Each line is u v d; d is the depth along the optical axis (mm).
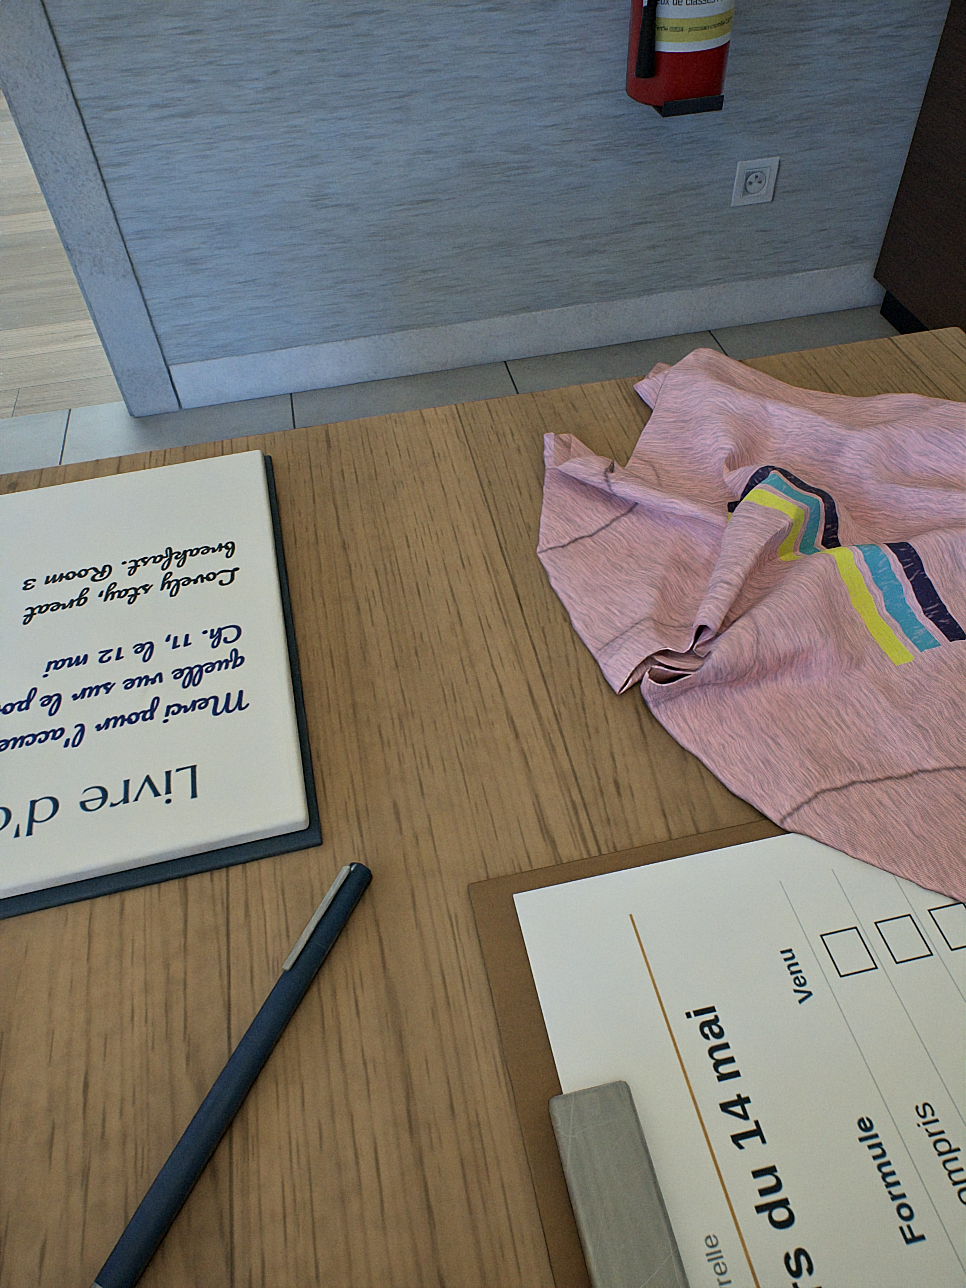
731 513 382
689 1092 241
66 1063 258
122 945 281
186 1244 227
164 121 1473
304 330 1779
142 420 1824
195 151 1513
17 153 2856
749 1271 215
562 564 381
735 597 324
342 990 268
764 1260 216
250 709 327
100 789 306
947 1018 251
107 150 1487
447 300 1792
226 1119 240
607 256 1792
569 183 1674
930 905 273
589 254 1782
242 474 420
